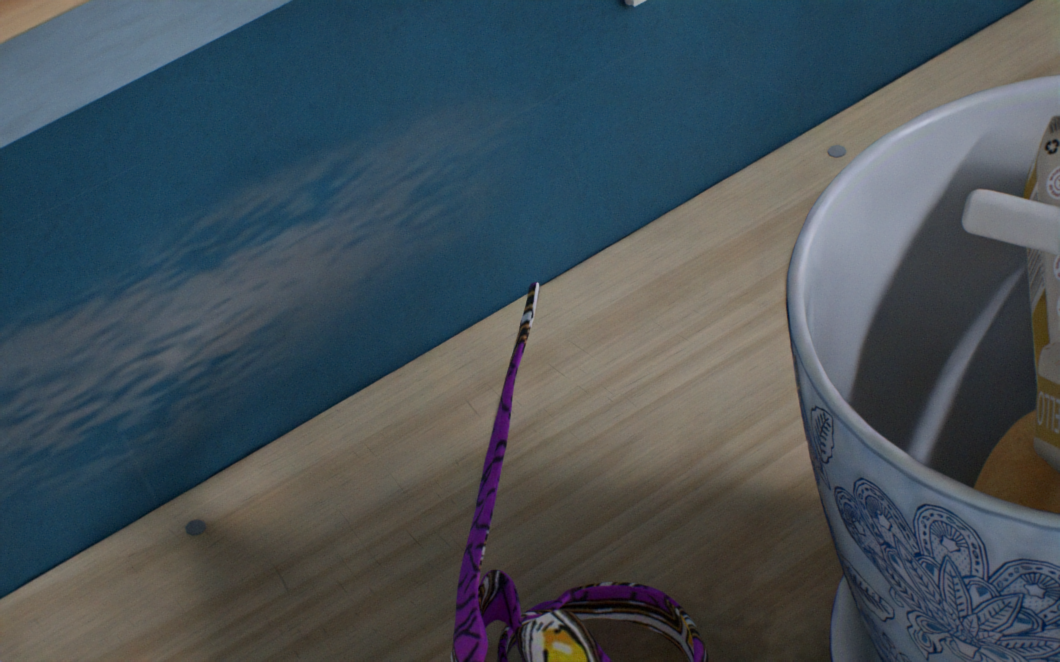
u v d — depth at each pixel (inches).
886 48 48.96
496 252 45.46
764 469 42.81
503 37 43.06
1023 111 36.92
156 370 42.15
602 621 40.90
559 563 41.82
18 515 41.93
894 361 38.00
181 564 42.58
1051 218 29.34
